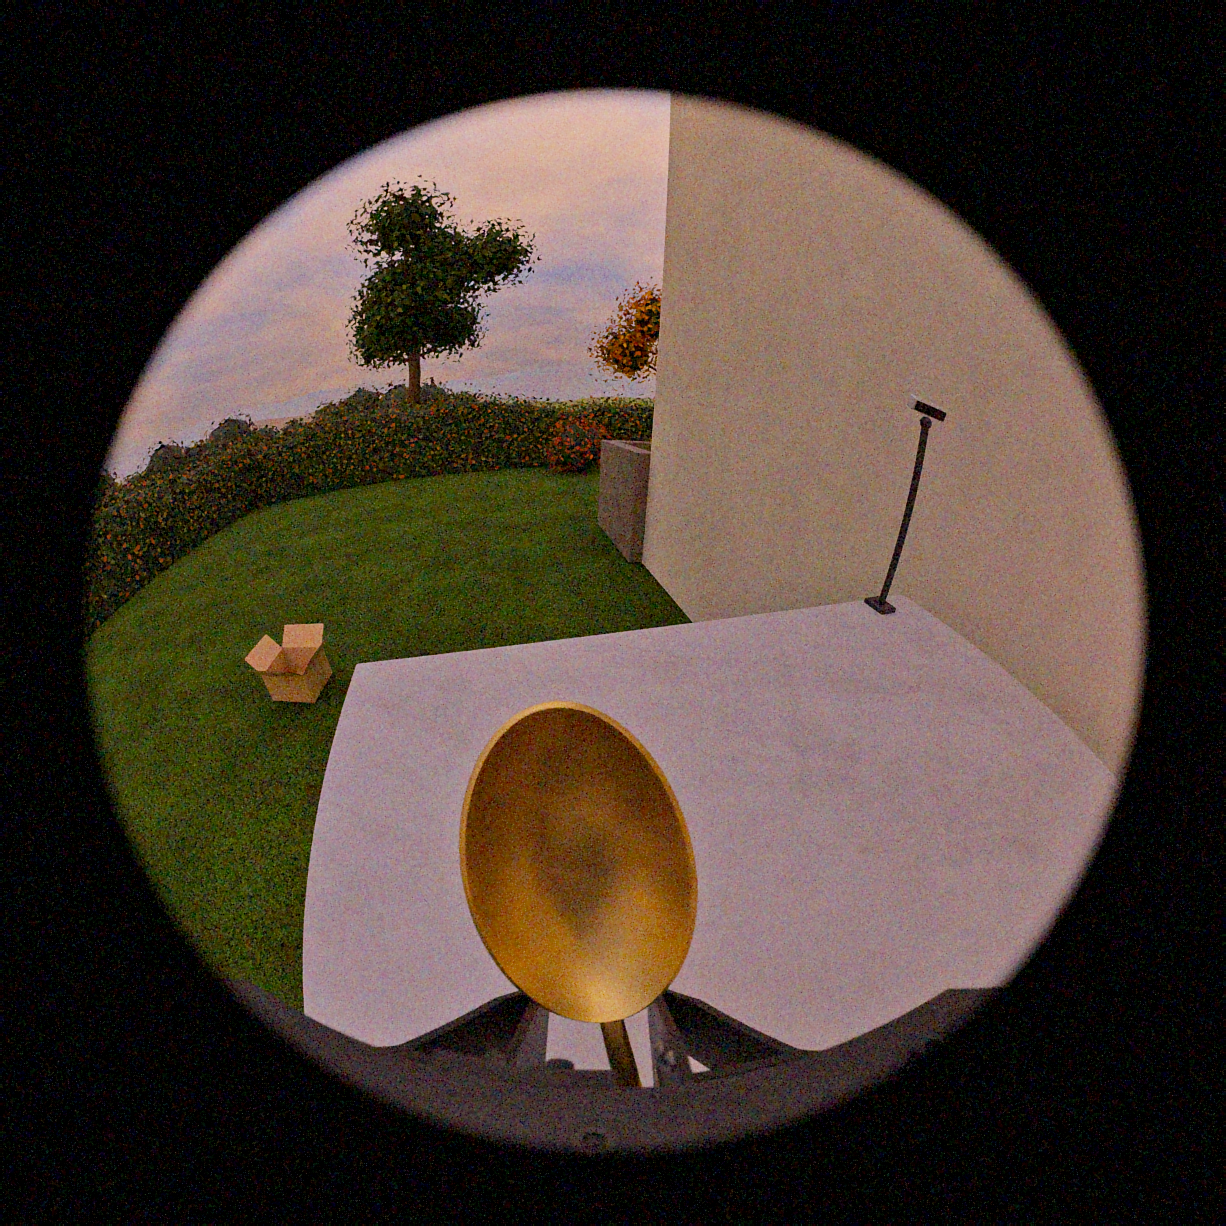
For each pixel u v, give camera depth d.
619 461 3.144
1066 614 0.436
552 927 0.077
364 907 0.214
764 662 0.553
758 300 1.256
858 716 0.450
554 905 0.080
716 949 0.218
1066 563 0.424
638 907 0.080
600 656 0.548
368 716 0.405
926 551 0.849
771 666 0.545
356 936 0.189
